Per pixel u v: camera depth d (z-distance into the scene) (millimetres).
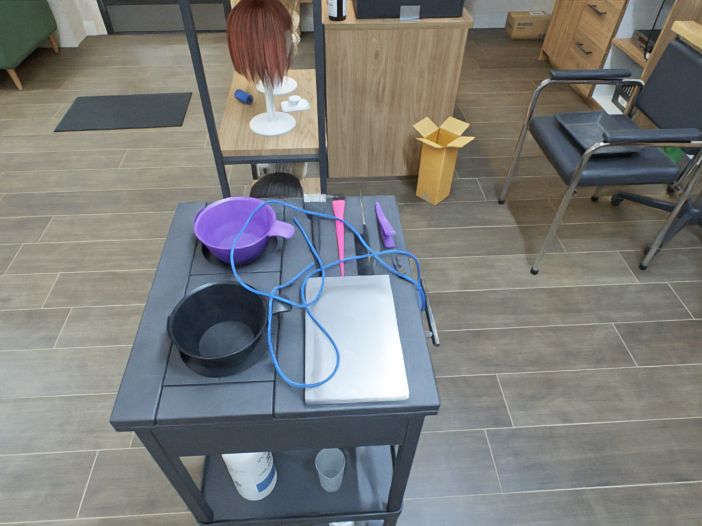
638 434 1461
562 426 1479
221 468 950
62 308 1815
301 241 771
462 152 2610
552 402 1537
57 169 2486
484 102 3034
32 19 3201
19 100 3045
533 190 2360
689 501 1322
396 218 813
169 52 3614
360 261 734
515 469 1384
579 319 1780
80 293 1869
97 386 1576
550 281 1919
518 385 1581
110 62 3478
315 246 755
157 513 1298
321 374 580
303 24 3901
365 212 825
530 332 1737
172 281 707
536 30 3765
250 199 780
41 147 2641
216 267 729
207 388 580
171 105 2989
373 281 692
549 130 1836
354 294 673
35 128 2791
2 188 2366
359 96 2127
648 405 1530
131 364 604
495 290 1884
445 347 1689
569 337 1721
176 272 721
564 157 1706
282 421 573
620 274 1948
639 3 2519
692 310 1812
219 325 665
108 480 1360
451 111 2206
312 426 613
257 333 641
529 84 3224
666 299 1852
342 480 934
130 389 579
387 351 604
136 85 3204
